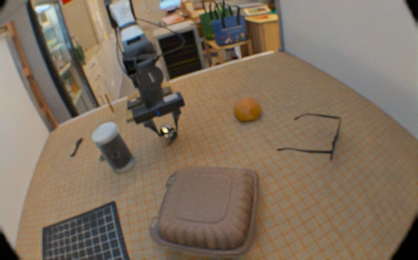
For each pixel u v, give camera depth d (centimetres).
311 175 43.6
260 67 93.6
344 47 62.6
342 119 55.2
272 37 183.7
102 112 91.4
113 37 390.2
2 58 54.1
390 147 40.8
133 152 63.8
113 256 35.5
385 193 32.0
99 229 41.7
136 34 50.7
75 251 36.2
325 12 63.9
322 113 59.6
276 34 183.0
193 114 73.8
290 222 36.1
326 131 53.2
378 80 51.3
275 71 87.8
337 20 59.8
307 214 36.3
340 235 29.7
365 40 50.8
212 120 68.8
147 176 54.6
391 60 42.5
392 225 25.2
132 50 49.1
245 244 31.1
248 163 51.4
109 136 50.7
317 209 36.4
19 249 34.0
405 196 28.3
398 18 32.9
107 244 38.2
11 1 76.0
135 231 41.0
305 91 71.1
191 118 72.1
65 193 53.3
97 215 45.4
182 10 350.2
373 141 44.8
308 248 30.2
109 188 53.0
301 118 60.2
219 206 35.0
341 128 52.5
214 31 189.3
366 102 58.2
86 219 44.5
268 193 43.1
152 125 55.3
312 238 31.6
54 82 124.7
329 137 51.2
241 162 52.2
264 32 178.4
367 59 53.3
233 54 216.9
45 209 48.2
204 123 68.4
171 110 48.7
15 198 46.9
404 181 31.3
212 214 33.9
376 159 40.1
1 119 51.1
